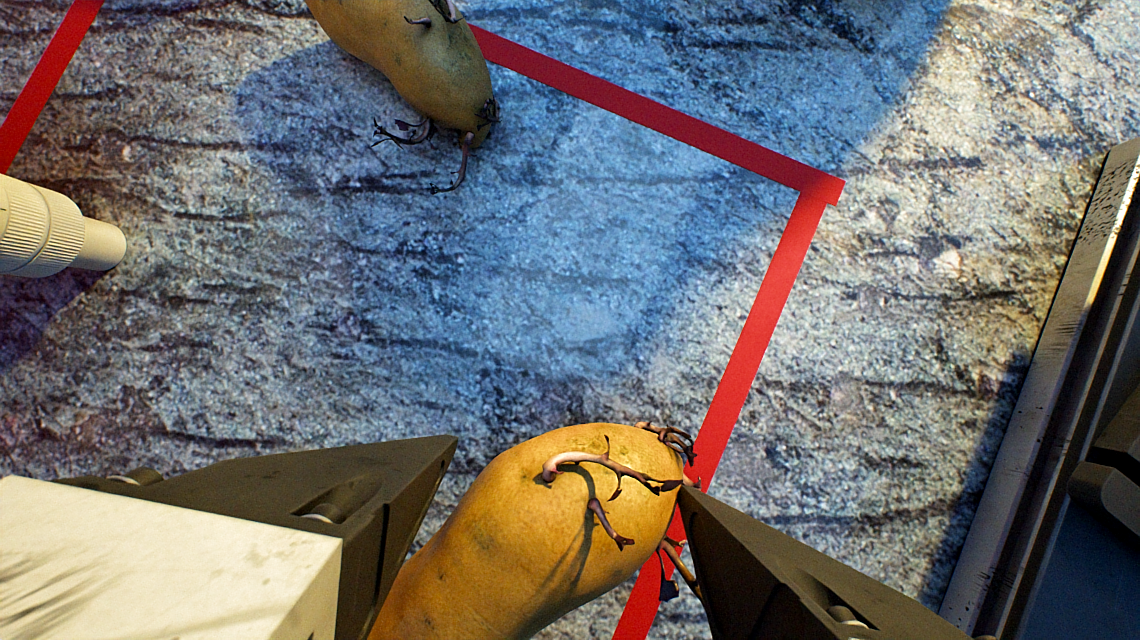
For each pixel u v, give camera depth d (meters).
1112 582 0.152
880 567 0.197
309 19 0.218
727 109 0.214
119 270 0.208
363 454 0.082
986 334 0.205
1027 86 0.215
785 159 0.212
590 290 0.207
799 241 0.209
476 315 0.206
